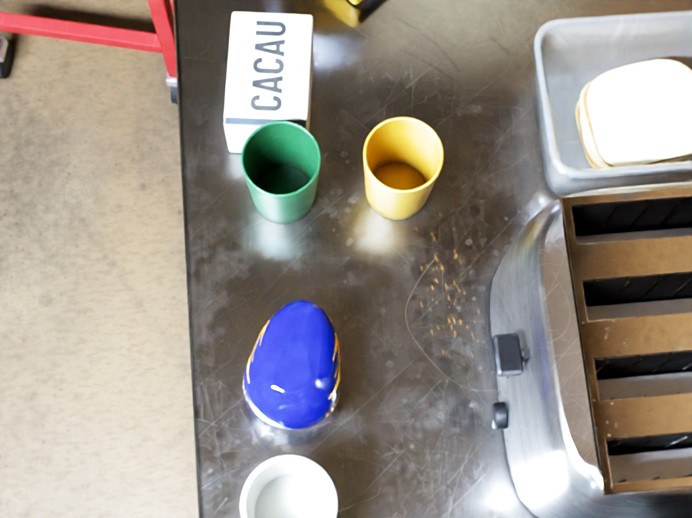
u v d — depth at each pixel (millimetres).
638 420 879
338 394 1013
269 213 1090
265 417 999
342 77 1164
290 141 1079
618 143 1089
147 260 2041
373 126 1149
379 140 1073
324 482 980
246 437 1060
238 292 1098
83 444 1948
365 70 1166
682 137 1093
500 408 1023
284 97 1080
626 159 1086
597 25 1186
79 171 2085
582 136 1138
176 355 1994
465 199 1129
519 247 959
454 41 1177
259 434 1061
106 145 2100
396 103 1157
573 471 875
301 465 986
